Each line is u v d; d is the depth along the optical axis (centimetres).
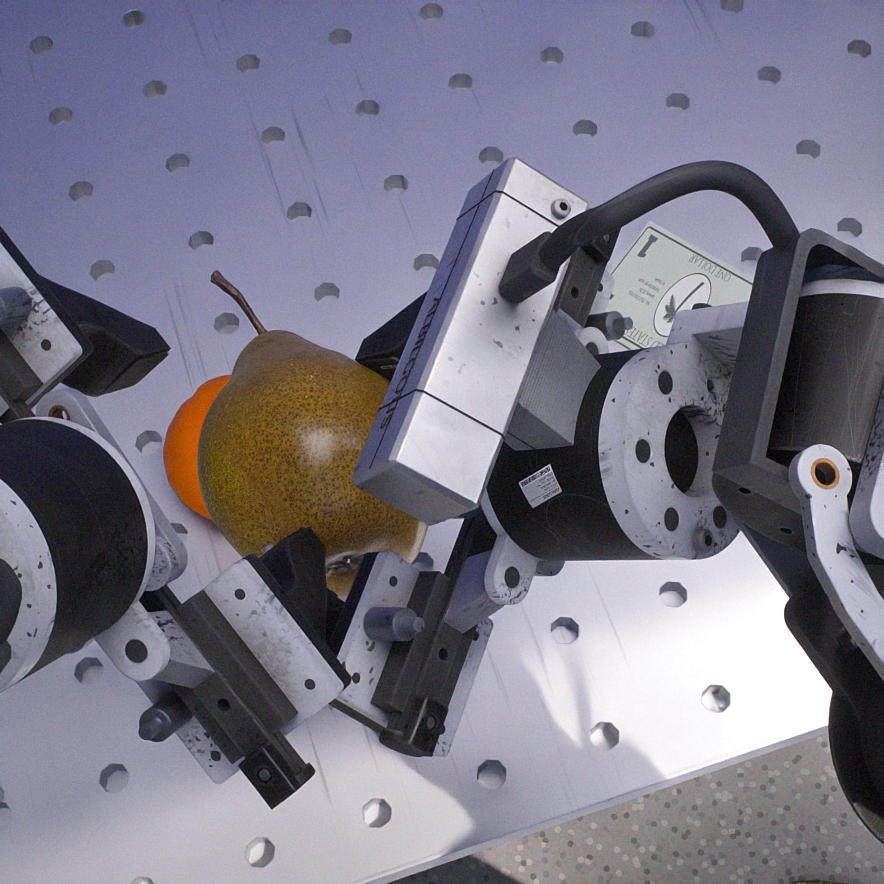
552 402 38.2
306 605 42.6
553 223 38.4
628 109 79.1
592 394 38.9
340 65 80.9
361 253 75.9
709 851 134.2
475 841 63.6
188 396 72.9
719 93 79.3
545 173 77.6
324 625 42.7
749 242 75.4
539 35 81.3
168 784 65.0
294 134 79.1
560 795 64.3
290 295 75.0
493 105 79.5
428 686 41.7
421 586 42.6
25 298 38.8
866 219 75.8
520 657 66.9
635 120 78.8
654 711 65.7
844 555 32.1
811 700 65.6
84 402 37.5
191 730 40.2
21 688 67.0
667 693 66.0
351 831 63.9
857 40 80.5
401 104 79.7
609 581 68.2
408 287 75.0
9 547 31.7
